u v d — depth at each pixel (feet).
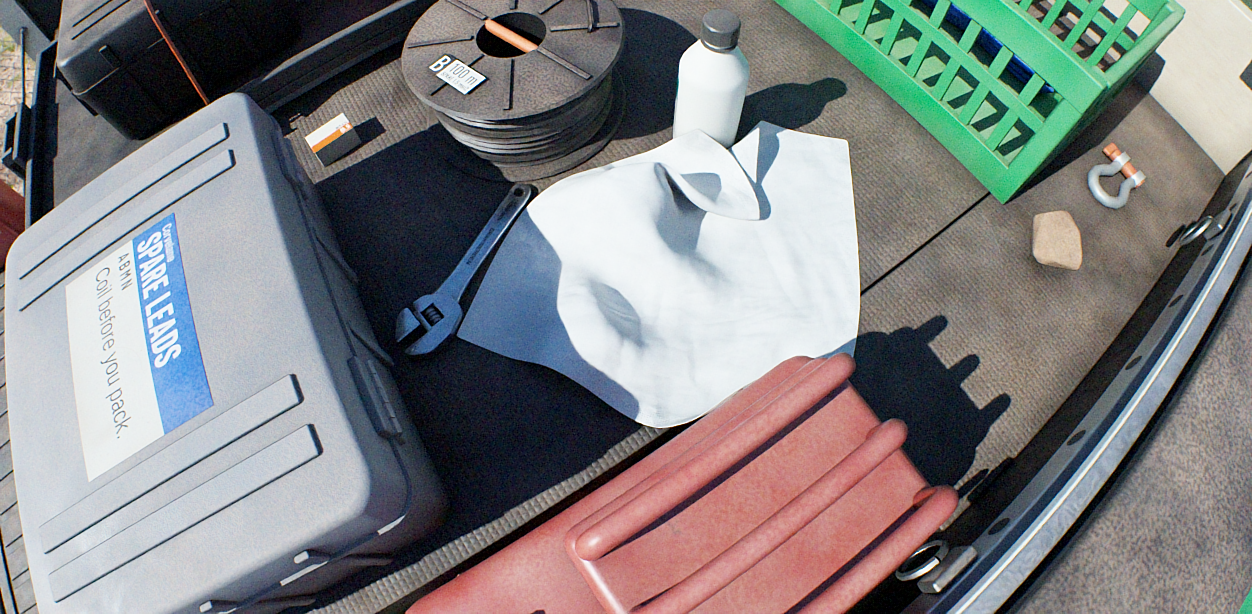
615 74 2.144
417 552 1.502
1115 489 0.862
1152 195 1.938
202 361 1.143
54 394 1.112
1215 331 0.980
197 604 0.966
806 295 1.779
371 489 1.046
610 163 1.997
